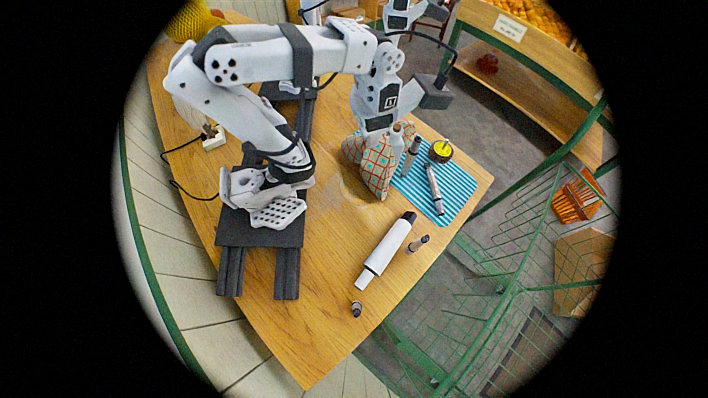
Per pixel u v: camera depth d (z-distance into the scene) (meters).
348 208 0.355
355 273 0.305
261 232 0.290
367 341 0.864
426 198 0.369
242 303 0.270
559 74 1.024
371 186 0.348
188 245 0.354
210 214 0.332
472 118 1.610
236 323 0.312
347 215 0.349
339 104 0.476
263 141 0.168
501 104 1.748
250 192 0.245
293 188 0.296
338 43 0.142
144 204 0.286
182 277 0.273
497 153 1.448
